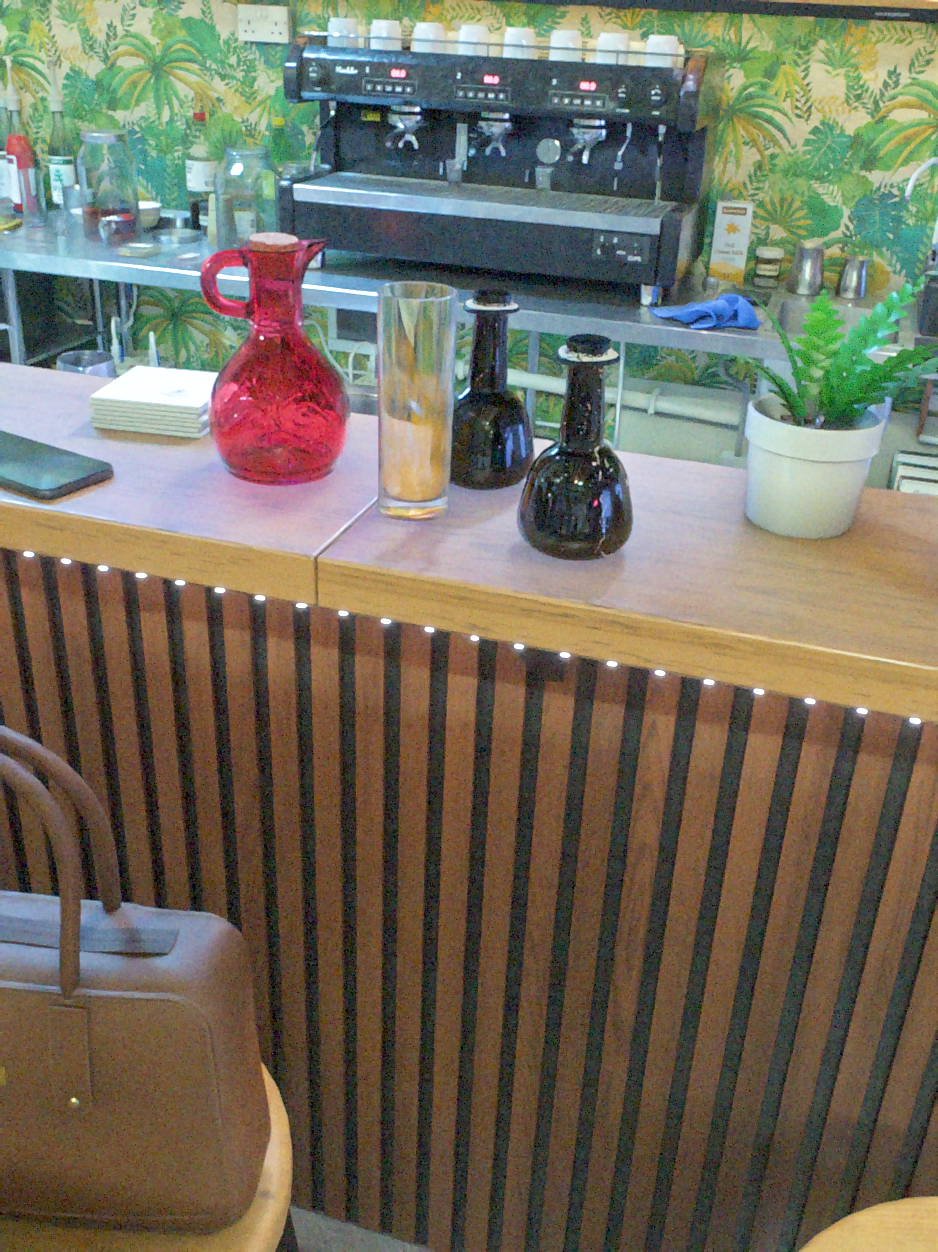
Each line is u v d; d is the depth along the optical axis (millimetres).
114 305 3845
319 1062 1455
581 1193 1413
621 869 1195
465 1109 1412
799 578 855
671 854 1169
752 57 2999
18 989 691
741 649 785
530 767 1176
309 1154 1522
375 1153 1482
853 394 887
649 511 954
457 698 1157
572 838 1197
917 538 928
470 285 3020
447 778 1201
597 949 1238
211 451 1033
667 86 2688
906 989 1153
